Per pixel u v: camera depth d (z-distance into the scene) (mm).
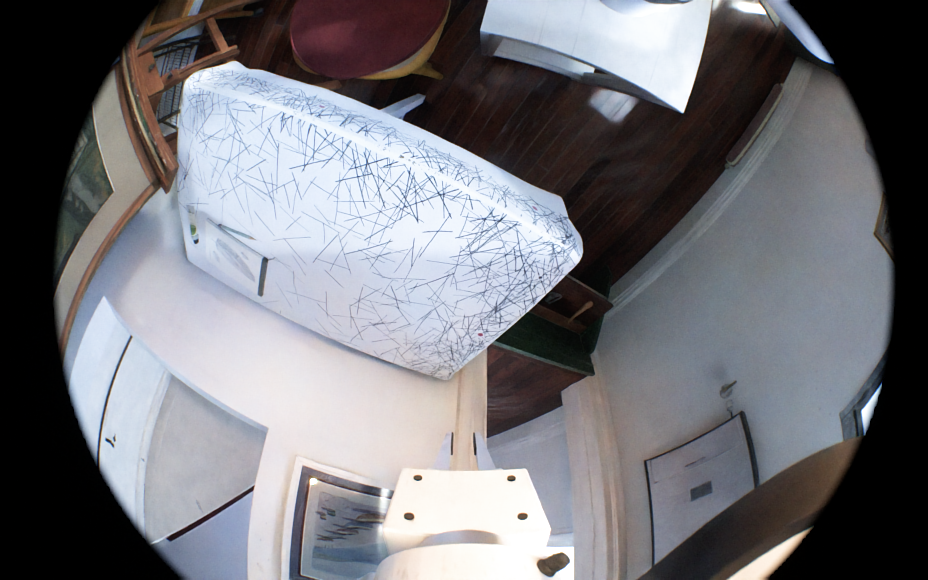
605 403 1240
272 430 491
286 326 697
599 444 1005
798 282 520
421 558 65
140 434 365
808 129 383
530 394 1394
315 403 612
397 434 684
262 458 425
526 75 863
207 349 489
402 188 410
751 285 763
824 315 355
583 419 1153
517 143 1066
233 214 425
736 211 910
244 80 290
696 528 413
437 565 60
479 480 155
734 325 796
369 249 490
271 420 506
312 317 636
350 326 649
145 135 194
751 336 696
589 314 1335
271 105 295
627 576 511
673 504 574
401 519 108
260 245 482
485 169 498
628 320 1394
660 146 990
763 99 610
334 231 463
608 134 997
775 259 658
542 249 478
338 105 386
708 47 565
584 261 1471
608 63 317
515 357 1139
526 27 293
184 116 249
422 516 113
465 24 720
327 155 366
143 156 225
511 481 153
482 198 423
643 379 1143
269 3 475
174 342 416
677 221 1249
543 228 468
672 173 1070
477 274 525
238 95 265
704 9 168
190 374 412
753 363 643
